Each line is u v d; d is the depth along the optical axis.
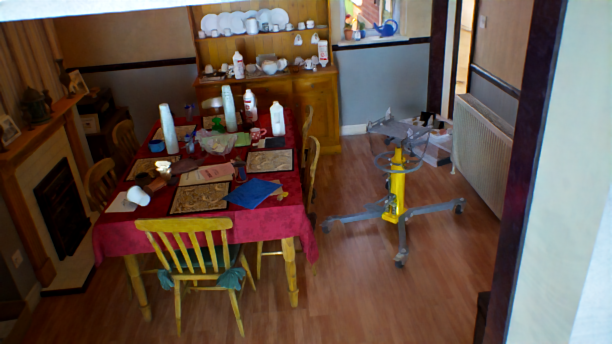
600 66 0.738
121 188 2.687
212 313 2.768
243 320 2.698
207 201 2.470
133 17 4.368
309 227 2.397
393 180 3.305
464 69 6.975
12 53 2.966
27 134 2.884
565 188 0.862
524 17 2.842
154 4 0.574
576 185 0.828
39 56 3.298
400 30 4.658
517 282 1.088
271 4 4.363
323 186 4.061
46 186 3.149
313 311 2.721
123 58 4.533
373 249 3.208
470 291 2.774
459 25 4.590
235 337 2.587
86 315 2.831
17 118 2.953
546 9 0.849
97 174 2.755
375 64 4.722
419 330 2.535
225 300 2.860
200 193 2.555
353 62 4.698
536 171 0.952
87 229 3.616
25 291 2.863
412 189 3.902
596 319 0.875
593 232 0.794
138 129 4.872
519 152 0.997
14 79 2.961
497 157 3.092
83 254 3.340
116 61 4.541
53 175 3.256
